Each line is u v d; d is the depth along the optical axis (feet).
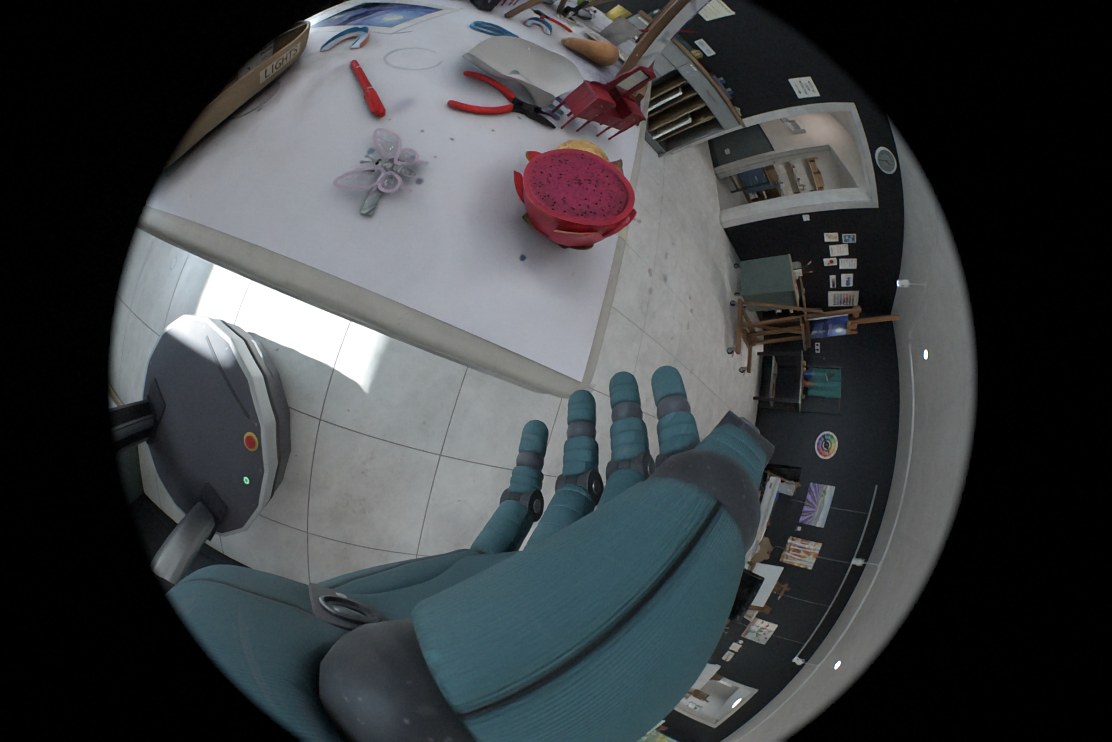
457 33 0.413
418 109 0.469
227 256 0.263
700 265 6.530
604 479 4.504
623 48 1.139
